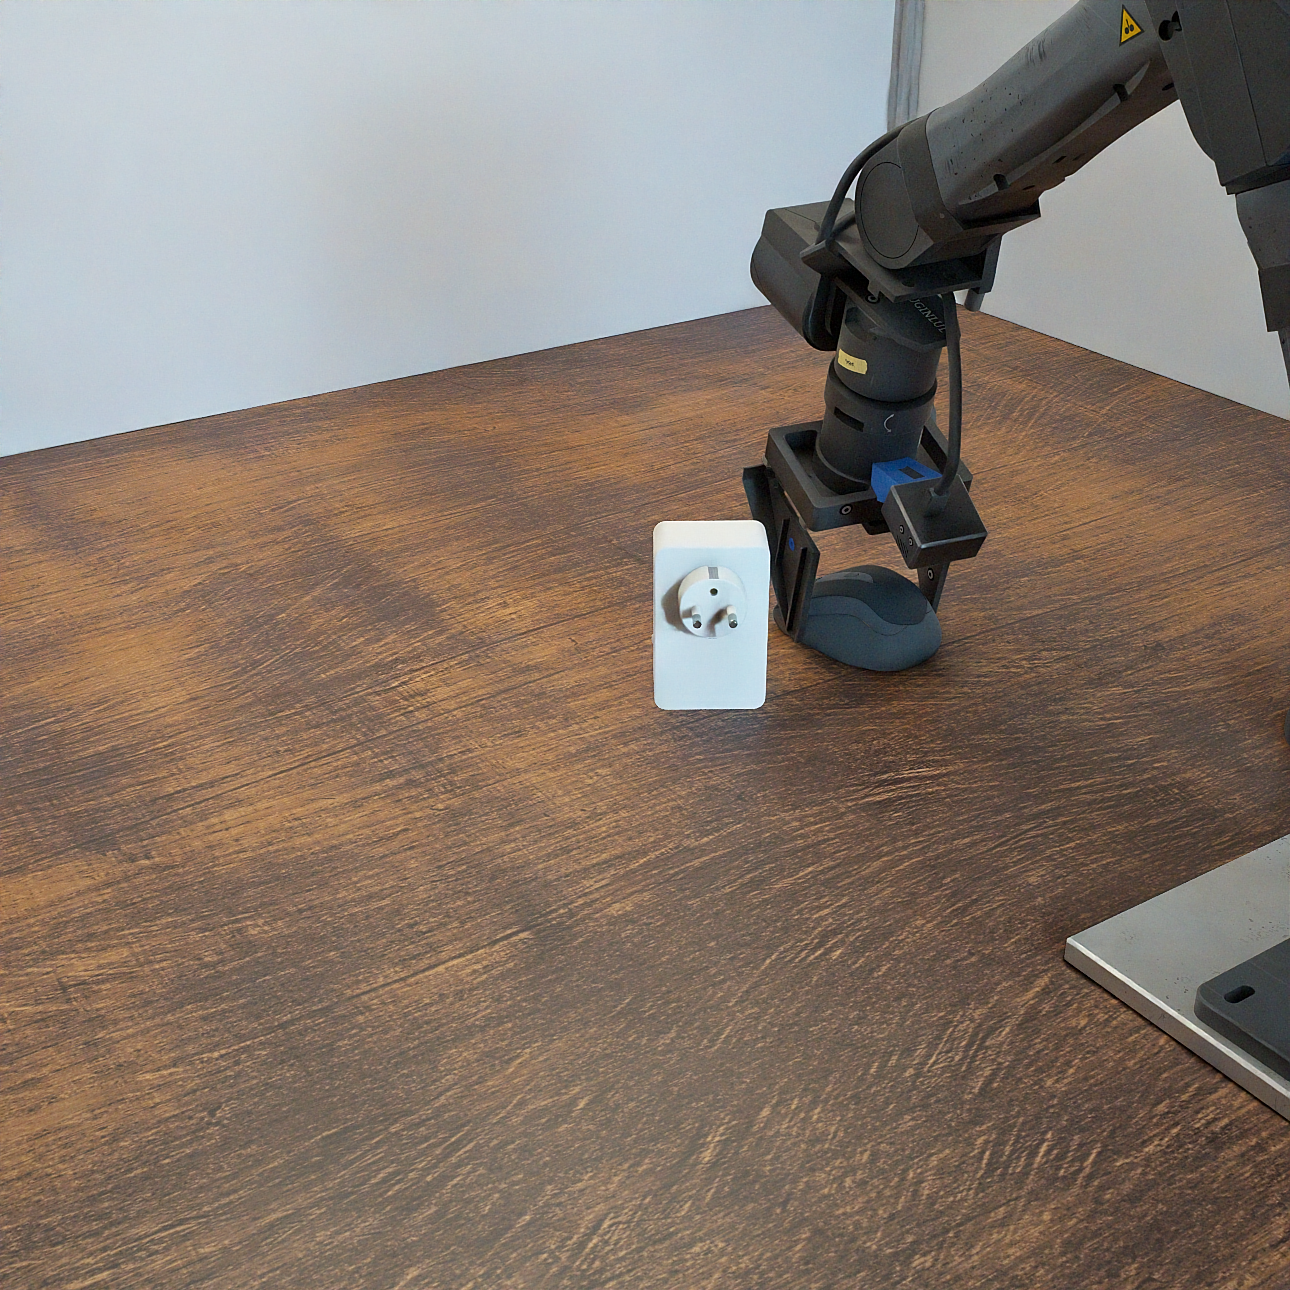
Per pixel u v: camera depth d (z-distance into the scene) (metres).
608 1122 0.686
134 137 1.283
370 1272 0.618
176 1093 0.700
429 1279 0.616
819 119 1.624
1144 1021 0.739
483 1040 0.729
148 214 1.311
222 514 1.224
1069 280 1.550
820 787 0.905
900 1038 0.730
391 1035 0.732
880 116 1.662
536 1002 0.751
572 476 1.287
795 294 0.956
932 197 0.839
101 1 1.233
